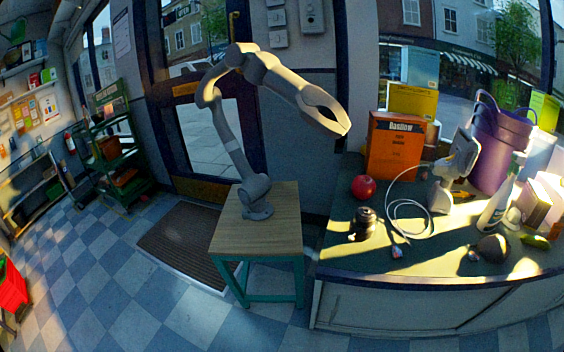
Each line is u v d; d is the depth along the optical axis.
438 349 0.465
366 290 0.452
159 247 1.176
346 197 0.619
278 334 0.709
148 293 0.855
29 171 1.266
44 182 1.451
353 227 0.443
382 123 0.579
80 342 0.418
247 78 0.423
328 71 0.800
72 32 1.110
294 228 0.637
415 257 0.386
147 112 1.317
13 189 0.957
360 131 0.839
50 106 1.485
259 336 0.702
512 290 0.256
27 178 1.231
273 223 0.664
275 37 0.763
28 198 1.245
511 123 0.342
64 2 0.599
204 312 0.802
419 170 0.716
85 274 0.858
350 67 0.705
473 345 0.386
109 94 1.309
